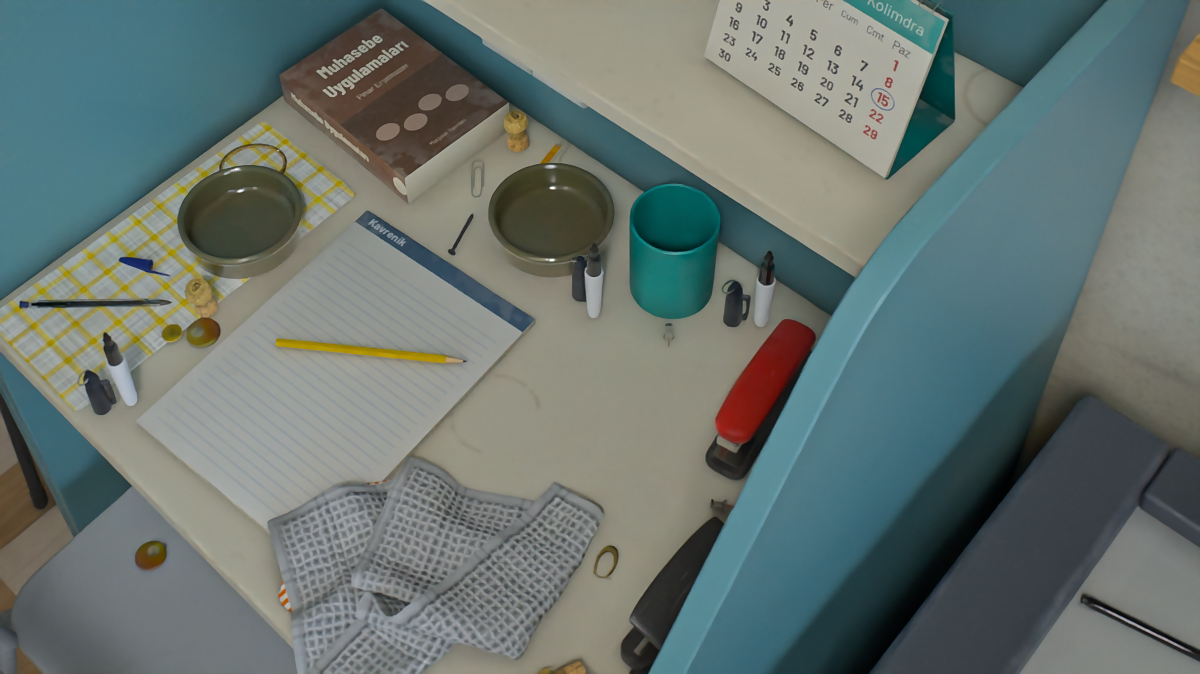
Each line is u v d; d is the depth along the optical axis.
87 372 1.314
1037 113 0.804
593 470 1.287
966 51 1.085
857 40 0.989
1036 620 0.962
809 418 0.757
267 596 1.221
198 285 1.391
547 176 1.491
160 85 1.466
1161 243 1.098
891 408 0.867
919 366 0.869
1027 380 1.172
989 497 1.316
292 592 1.211
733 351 1.364
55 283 1.449
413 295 1.414
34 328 1.413
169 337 1.396
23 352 1.395
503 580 1.200
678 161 1.048
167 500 1.285
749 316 1.390
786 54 1.035
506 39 1.122
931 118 1.045
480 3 1.148
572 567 1.214
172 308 1.422
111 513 1.597
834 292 1.365
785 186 1.010
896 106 0.981
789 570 0.869
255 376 1.359
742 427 1.244
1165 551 1.027
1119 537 1.035
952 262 0.810
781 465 0.766
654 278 1.352
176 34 1.449
